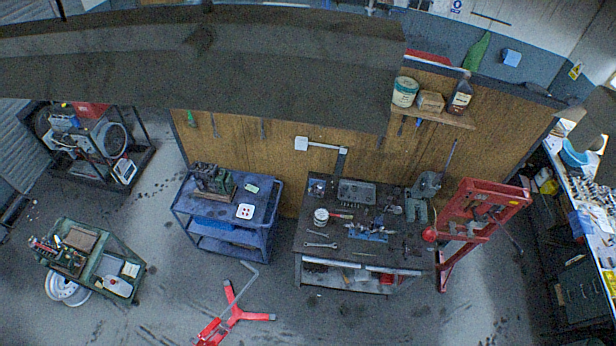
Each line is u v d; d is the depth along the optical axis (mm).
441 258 2568
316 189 1777
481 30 3183
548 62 3216
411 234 1781
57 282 1988
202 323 2130
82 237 1704
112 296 1790
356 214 1860
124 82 261
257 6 248
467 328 2170
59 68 263
